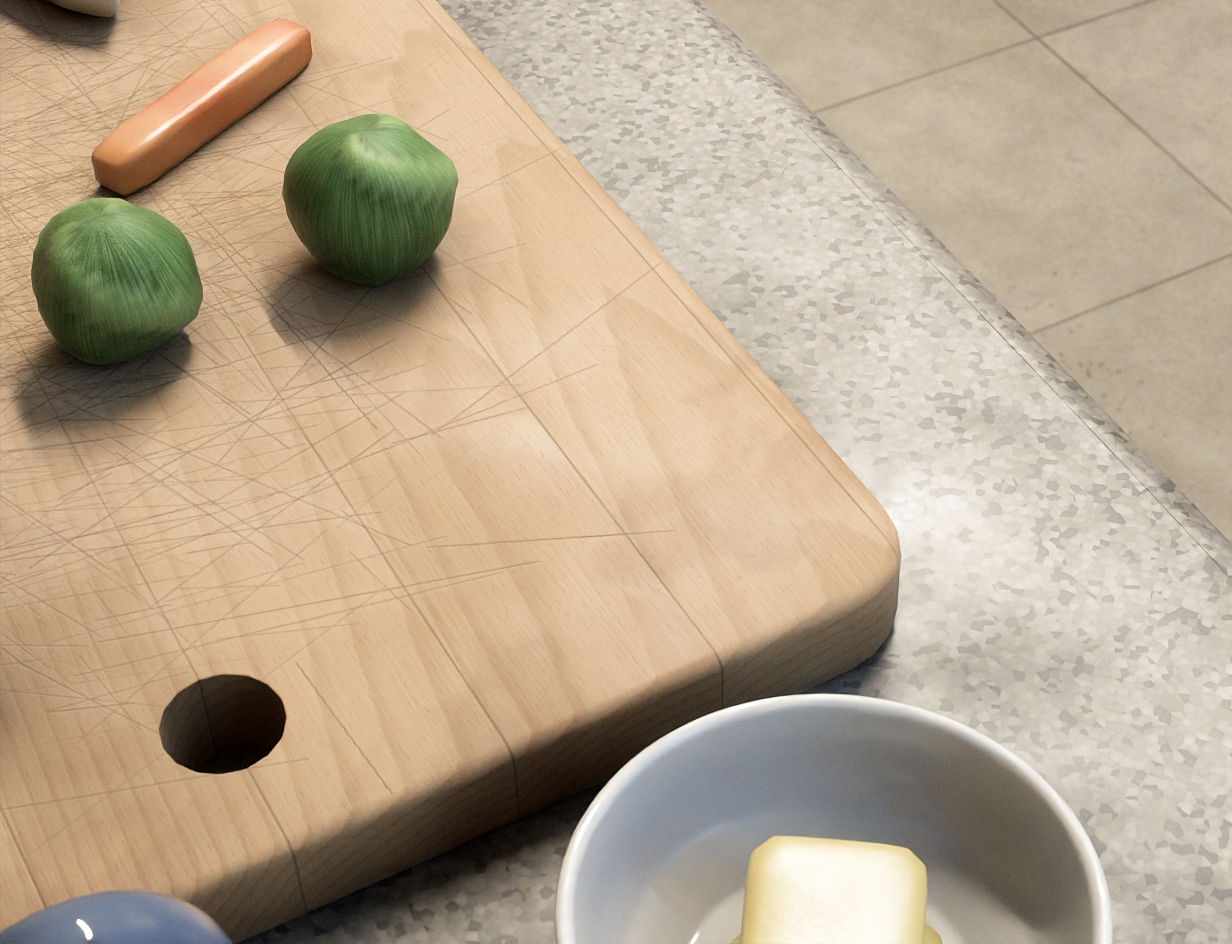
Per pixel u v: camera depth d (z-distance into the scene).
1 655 0.413
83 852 0.382
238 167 0.510
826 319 0.500
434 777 0.392
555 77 0.564
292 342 0.469
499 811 0.404
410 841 0.397
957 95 2.080
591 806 0.374
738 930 0.383
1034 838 0.377
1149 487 0.463
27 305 0.480
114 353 0.455
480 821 0.403
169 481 0.443
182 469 0.445
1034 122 2.051
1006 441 0.473
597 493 0.438
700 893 0.387
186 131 0.508
